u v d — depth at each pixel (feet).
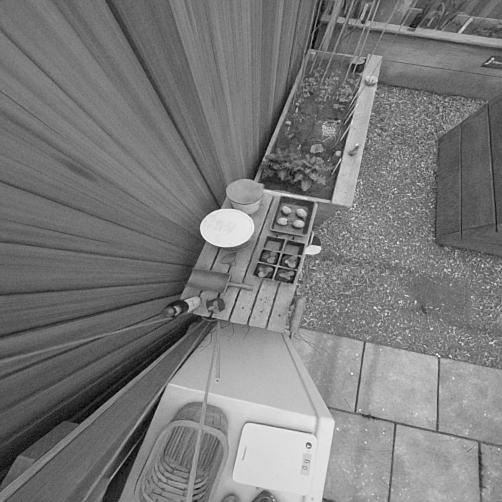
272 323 2.008
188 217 2.128
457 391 3.993
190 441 1.491
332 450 3.638
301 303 1.626
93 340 1.331
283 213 2.350
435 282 4.714
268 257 2.052
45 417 1.144
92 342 1.309
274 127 5.877
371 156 5.926
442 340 4.298
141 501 1.196
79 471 0.871
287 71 4.751
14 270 0.764
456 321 4.445
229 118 2.337
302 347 4.190
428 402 3.915
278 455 1.451
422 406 3.890
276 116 5.408
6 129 0.612
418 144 6.160
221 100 1.953
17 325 0.854
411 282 4.713
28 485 0.789
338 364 4.101
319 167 3.393
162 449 1.453
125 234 1.272
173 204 1.738
